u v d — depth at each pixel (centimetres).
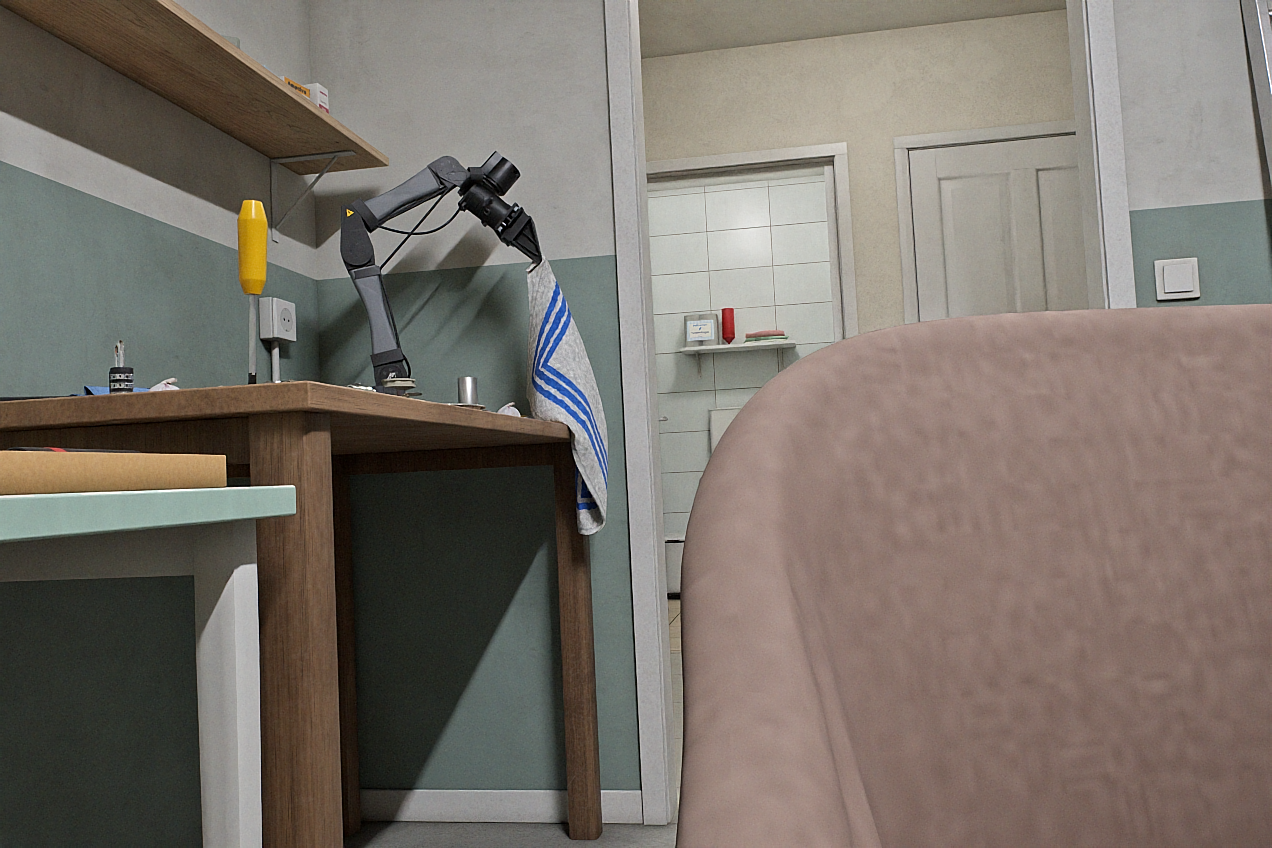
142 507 72.0
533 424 175.3
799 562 63.7
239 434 102.0
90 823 156.0
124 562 90.2
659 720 219.2
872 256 422.5
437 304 233.9
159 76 174.9
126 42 161.3
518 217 209.7
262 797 97.5
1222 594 80.3
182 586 181.9
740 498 64.3
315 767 97.2
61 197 157.6
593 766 212.2
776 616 56.8
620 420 225.3
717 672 54.3
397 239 236.3
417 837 217.9
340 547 224.1
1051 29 414.8
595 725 214.9
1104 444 82.3
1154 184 208.8
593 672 215.9
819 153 426.9
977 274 415.6
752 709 51.5
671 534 615.3
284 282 224.1
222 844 86.3
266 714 97.7
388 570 232.8
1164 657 77.6
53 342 154.1
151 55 166.5
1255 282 204.6
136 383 172.7
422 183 207.9
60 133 158.2
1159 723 75.9
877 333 81.3
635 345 224.1
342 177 239.4
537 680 225.6
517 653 226.7
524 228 211.1
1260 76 199.8
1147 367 86.1
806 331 630.9
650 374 227.6
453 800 226.5
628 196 226.0
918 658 70.4
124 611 166.4
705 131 437.1
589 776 211.9
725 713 51.7
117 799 162.2
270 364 216.2
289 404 97.4
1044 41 415.0
